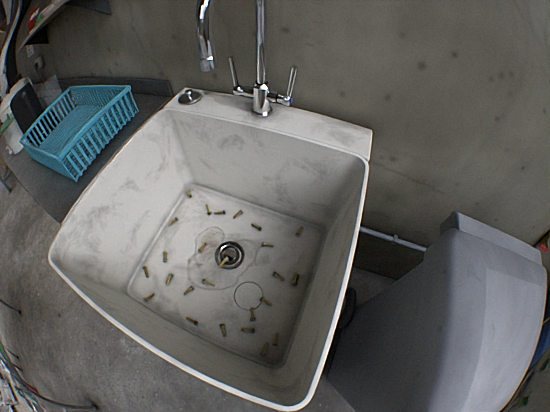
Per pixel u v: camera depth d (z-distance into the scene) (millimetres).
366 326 696
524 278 290
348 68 448
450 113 419
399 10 304
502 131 369
